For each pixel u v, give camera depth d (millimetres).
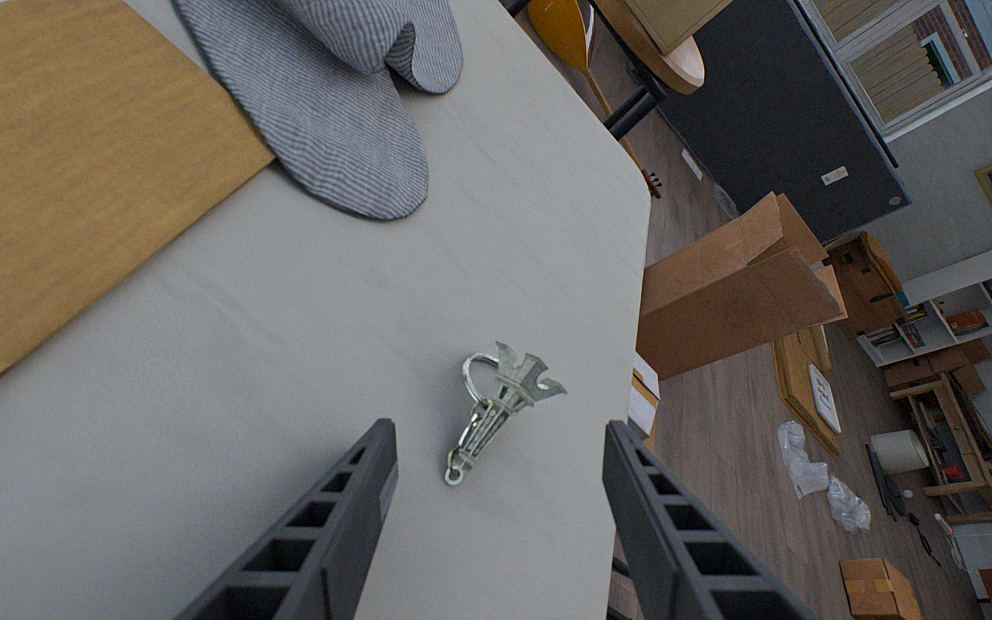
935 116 3505
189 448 123
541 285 251
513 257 245
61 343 114
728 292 1463
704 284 1473
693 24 610
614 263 314
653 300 1621
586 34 2249
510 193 266
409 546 150
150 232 133
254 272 152
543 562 182
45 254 115
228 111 164
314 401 148
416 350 182
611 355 269
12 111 123
